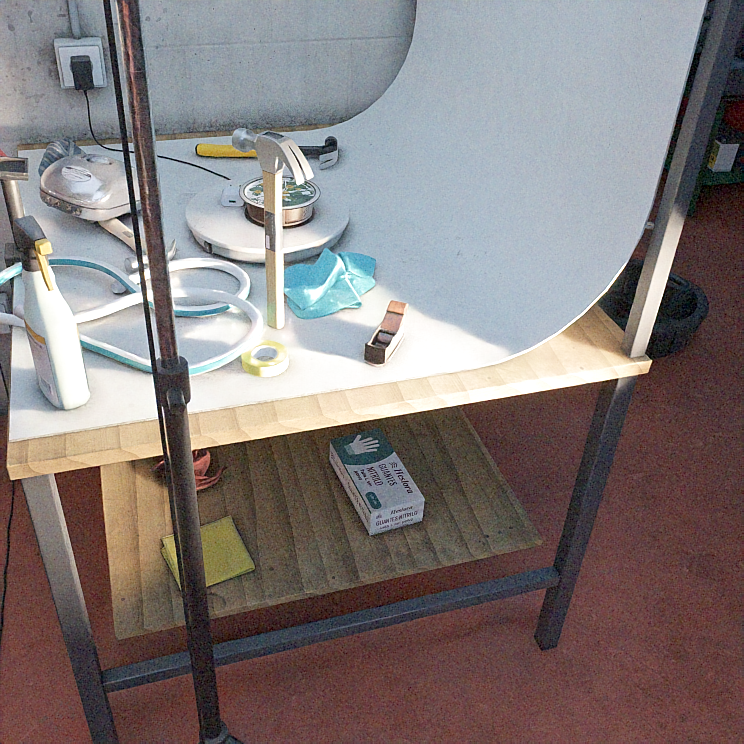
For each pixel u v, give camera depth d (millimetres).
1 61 1871
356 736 1686
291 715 1715
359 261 1564
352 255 1569
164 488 1838
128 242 1588
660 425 2521
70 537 2060
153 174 808
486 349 1385
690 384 2694
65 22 1865
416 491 1774
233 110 2096
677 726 1739
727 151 3682
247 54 2027
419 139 1917
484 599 1685
